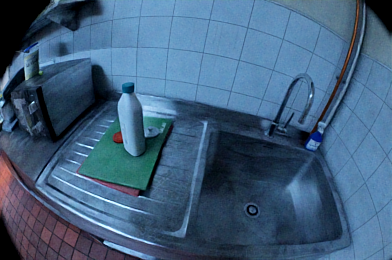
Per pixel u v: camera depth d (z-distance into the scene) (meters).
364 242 0.310
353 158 0.513
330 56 0.498
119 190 0.423
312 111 0.704
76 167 0.447
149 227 0.375
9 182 0.800
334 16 0.355
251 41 0.540
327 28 0.409
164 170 0.523
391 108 0.286
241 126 0.784
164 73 0.673
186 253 0.358
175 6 0.459
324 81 0.587
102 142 0.523
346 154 0.564
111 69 0.660
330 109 0.673
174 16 0.492
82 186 0.405
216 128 0.733
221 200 0.790
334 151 0.656
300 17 0.419
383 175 0.321
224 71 0.645
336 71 0.535
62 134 0.528
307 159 0.778
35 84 0.324
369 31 0.284
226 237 0.650
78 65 0.497
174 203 0.443
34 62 0.352
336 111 0.664
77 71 0.507
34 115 0.378
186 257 0.433
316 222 0.599
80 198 0.375
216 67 0.637
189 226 0.396
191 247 0.353
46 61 0.564
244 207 0.777
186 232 0.382
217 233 0.659
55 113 0.449
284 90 0.662
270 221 0.735
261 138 0.741
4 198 0.596
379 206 0.304
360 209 0.403
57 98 0.438
